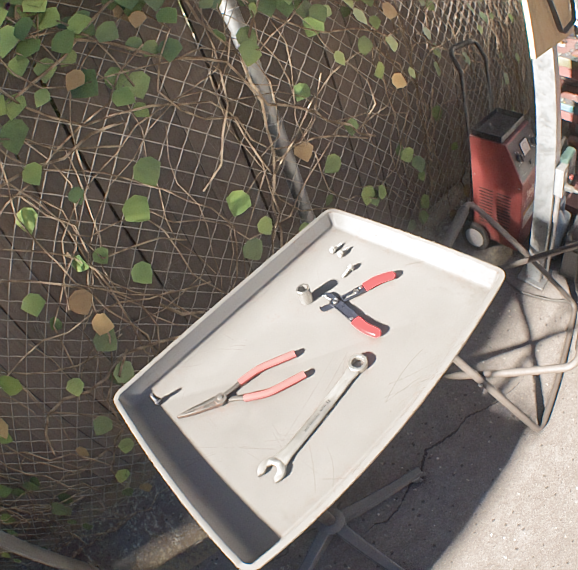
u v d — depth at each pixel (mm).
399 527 970
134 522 1214
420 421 1220
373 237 691
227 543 361
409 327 537
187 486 449
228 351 614
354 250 692
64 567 743
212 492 442
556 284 1263
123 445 1030
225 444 492
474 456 1050
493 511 883
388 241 666
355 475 380
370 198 1296
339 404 487
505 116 1385
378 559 834
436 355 489
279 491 421
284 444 468
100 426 964
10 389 759
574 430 936
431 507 982
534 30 616
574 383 1054
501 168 1315
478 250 1680
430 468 1082
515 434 1039
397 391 472
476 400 1191
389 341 532
